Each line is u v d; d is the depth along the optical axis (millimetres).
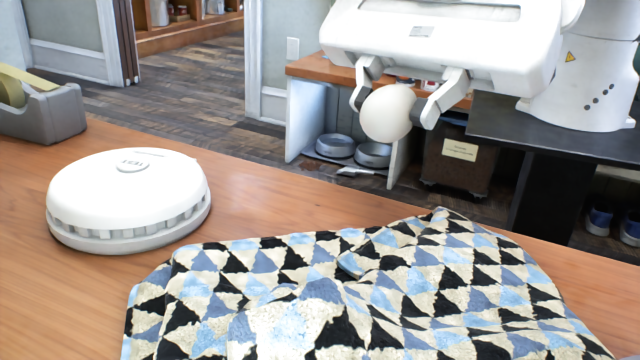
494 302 303
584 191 823
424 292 300
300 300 214
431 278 309
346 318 215
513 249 368
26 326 296
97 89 3009
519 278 334
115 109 2723
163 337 270
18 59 1712
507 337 246
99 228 352
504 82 343
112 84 3084
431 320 281
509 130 748
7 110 520
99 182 378
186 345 266
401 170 2176
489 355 231
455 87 355
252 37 2513
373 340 217
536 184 845
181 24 4069
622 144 723
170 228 375
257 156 2288
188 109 2792
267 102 2641
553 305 310
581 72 743
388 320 247
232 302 302
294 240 371
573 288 359
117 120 2582
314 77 1984
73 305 314
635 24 701
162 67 3526
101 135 555
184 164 422
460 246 351
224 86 3212
